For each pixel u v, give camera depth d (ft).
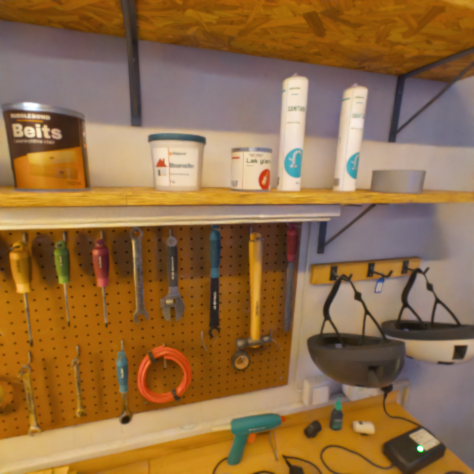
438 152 2.736
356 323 2.967
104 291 1.990
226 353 2.532
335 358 2.168
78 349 2.156
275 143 2.286
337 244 2.671
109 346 2.230
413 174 1.834
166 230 2.138
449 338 2.282
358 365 2.052
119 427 2.511
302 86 1.718
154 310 2.259
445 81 2.544
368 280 2.874
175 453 2.654
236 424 2.469
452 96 2.630
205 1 1.448
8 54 1.720
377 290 2.646
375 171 1.990
